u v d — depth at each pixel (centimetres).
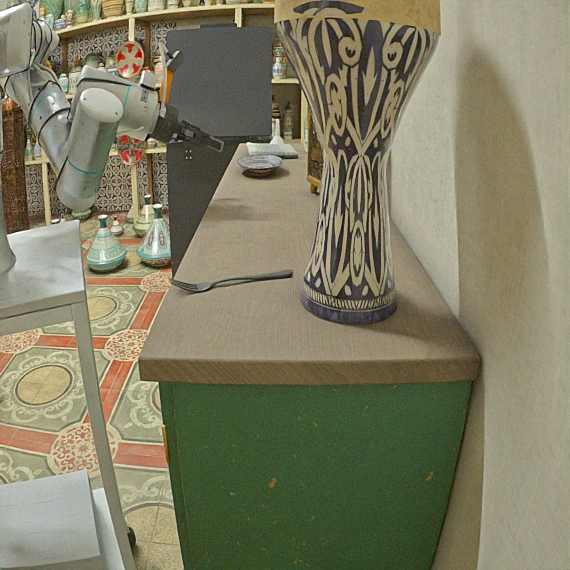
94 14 351.7
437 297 68.5
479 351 56.0
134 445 174.9
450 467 61.1
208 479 60.7
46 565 85.9
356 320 61.0
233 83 247.6
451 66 62.9
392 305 63.5
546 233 39.4
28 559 85.4
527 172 42.8
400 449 59.8
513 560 41.6
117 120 87.3
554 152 36.9
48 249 86.0
